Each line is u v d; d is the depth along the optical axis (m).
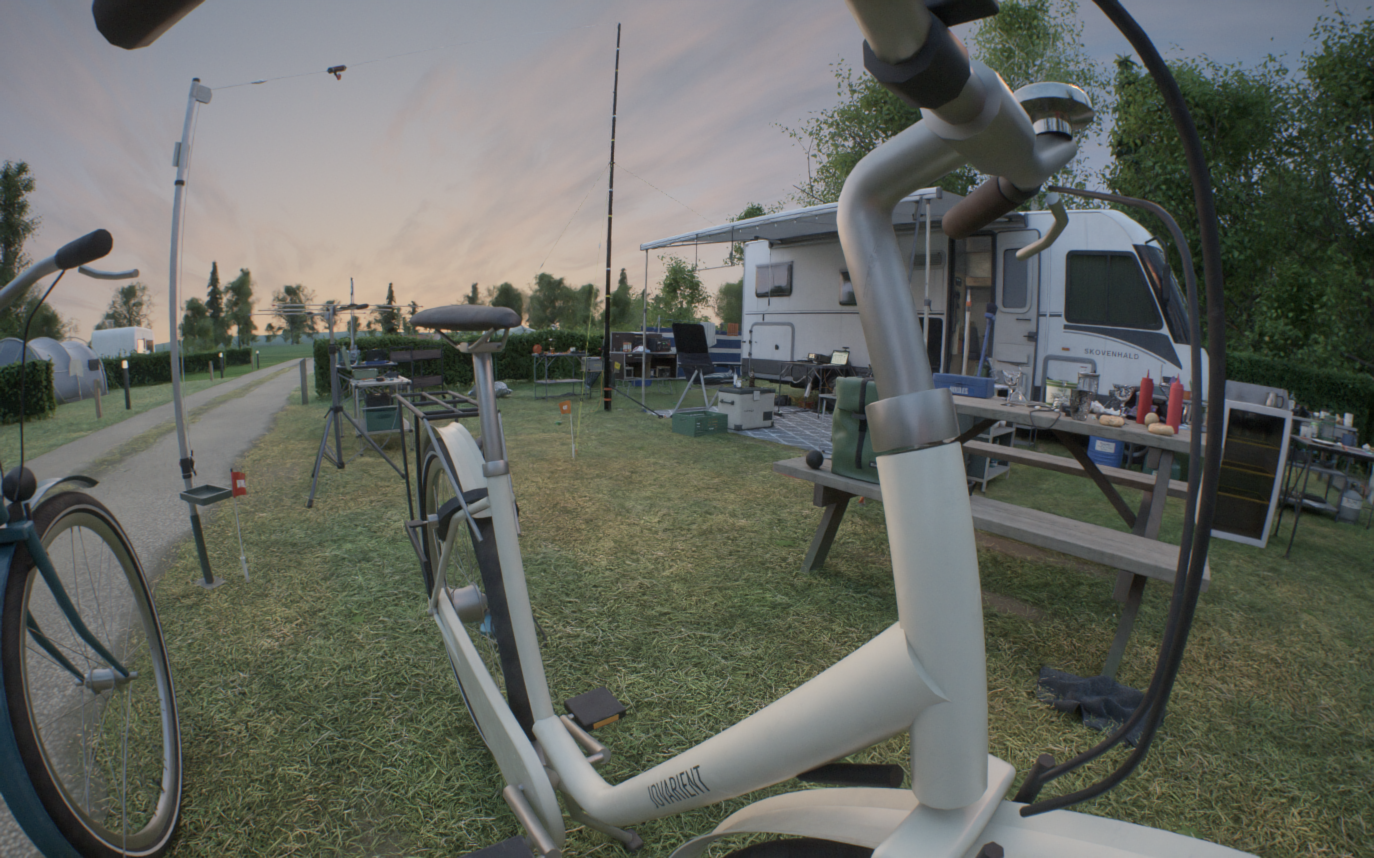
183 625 1.225
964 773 0.173
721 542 2.358
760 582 1.964
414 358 6.889
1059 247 4.400
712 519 2.686
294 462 3.477
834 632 1.589
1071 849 0.144
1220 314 0.073
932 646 0.182
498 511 0.654
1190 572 0.091
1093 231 4.062
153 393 9.649
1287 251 5.667
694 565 2.106
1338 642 0.901
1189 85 7.039
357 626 1.454
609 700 0.885
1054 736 0.986
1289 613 1.196
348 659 1.275
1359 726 0.549
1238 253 6.814
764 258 7.896
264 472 3.151
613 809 0.446
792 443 4.791
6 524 0.327
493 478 0.656
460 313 0.642
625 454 4.144
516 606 0.647
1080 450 1.666
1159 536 2.202
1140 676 1.132
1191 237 7.907
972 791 0.173
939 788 0.177
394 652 1.350
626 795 0.419
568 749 0.598
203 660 1.090
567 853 0.767
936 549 0.181
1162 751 0.812
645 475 3.538
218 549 1.824
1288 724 0.698
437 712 1.124
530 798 0.582
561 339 10.302
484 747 1.029
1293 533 1.638
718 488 3.248
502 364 9.645
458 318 0.638
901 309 0.192
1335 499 2.558
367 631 1.429
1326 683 0.766
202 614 1.314
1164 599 1.551
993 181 0.319
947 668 0.178
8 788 0.211
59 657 0.425
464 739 1.038
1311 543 1.781
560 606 1.727
